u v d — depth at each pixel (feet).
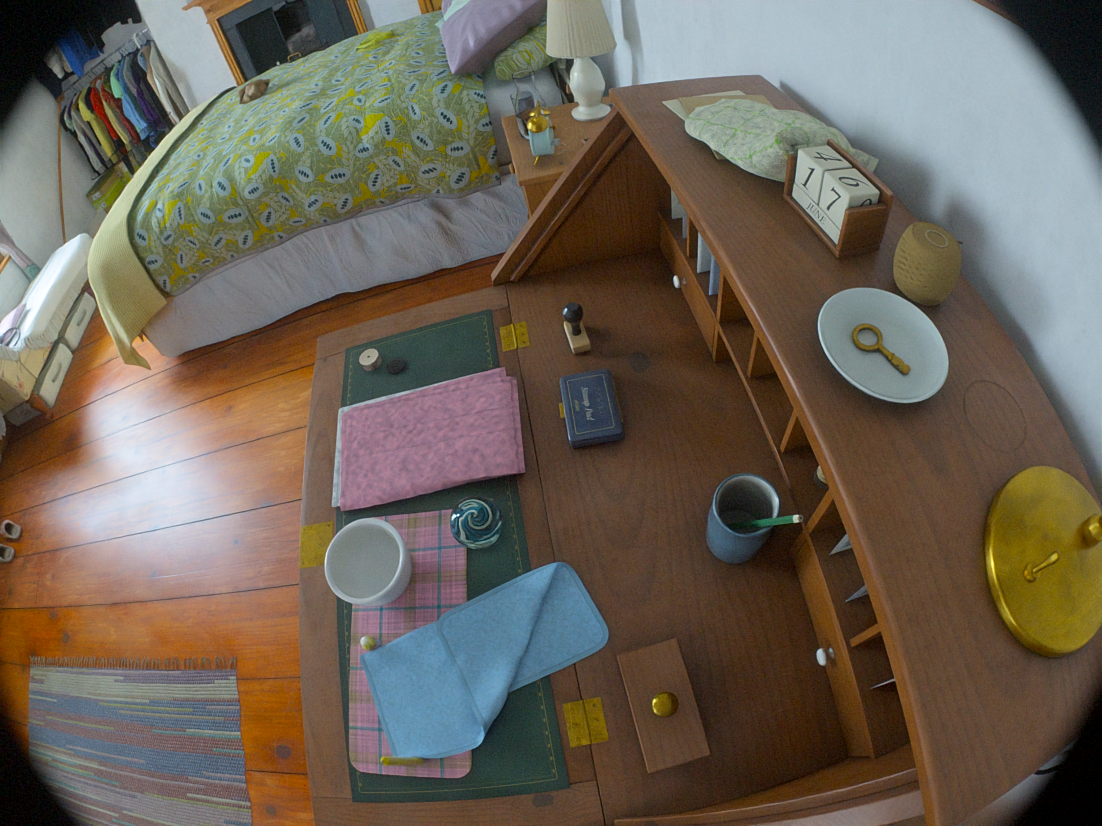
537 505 2.092
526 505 2.100
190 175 5.251
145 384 6.937
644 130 1.806
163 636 4.609
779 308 1.248
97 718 4.054
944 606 0.799
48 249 8.926
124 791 3.553
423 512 2.145
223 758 3.810
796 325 1.212
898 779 0.768
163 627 4.670
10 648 4.666
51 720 4.016
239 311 6.565
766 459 2.028
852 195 1.167
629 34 4.008
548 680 1.721
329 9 9.607
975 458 0.939
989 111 0.930
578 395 2.268
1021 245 1.011
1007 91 0.824
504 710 1.683
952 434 0.982
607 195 2.450
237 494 5.466
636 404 2.265
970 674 0.712
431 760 1.604
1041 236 0.918
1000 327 1.102
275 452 5.690
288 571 4.858
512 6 4.407
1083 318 0.837
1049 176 0.808
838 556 1.525
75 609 4.925
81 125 9.107
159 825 3.355
